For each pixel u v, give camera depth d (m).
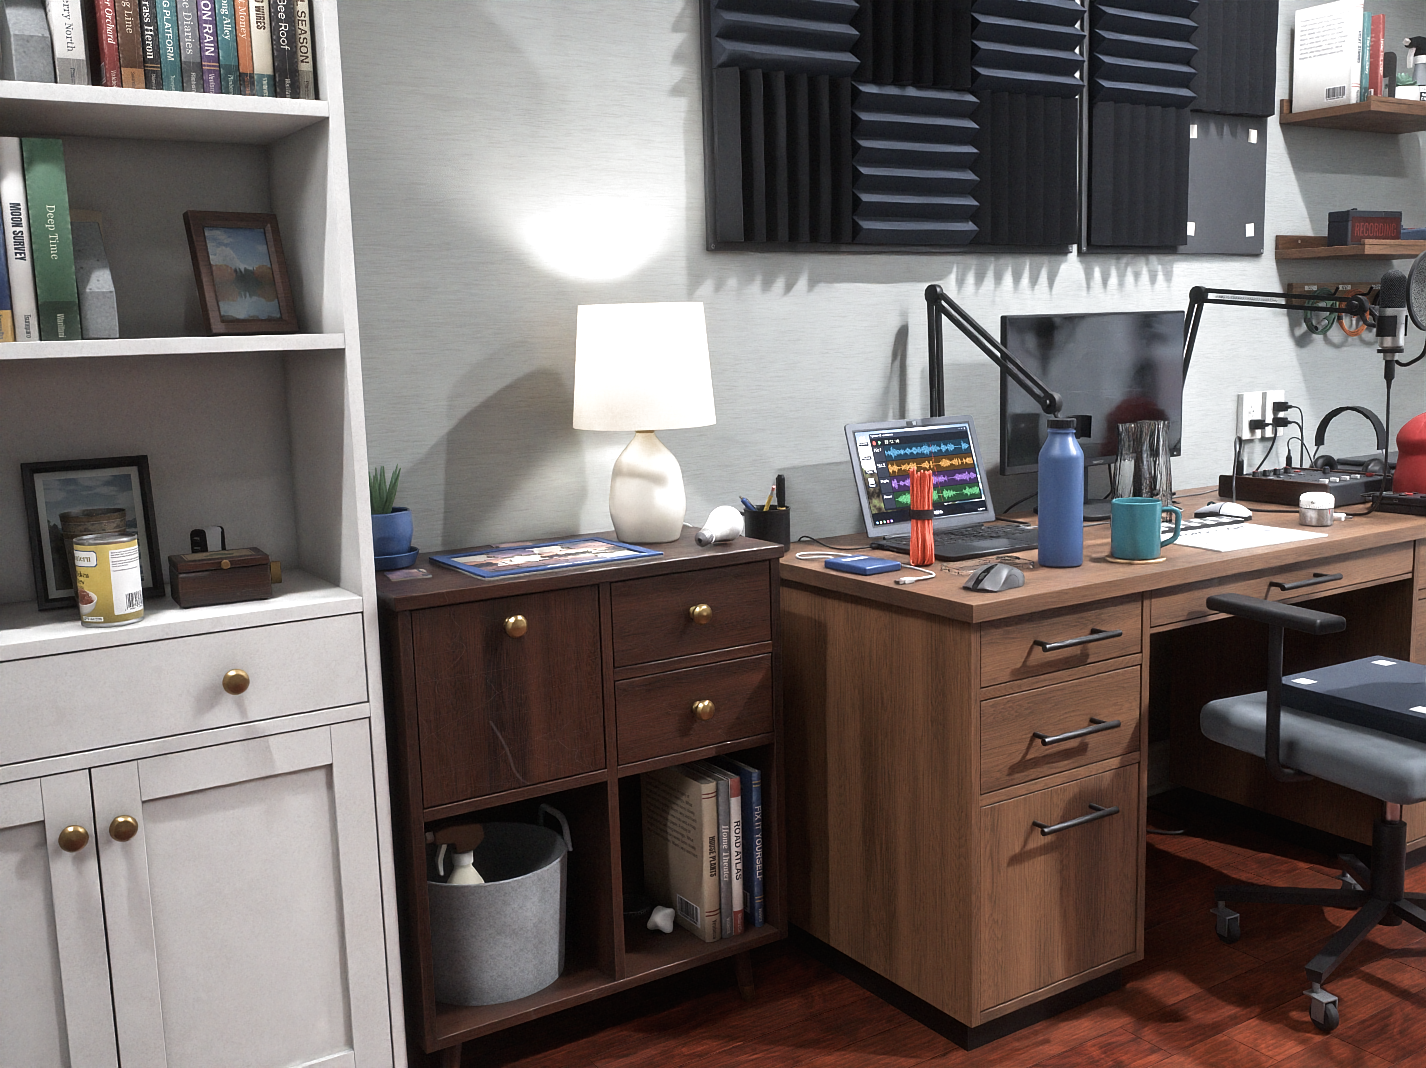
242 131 1.914
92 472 1.914
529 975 2.135
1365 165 3.591
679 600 2.164
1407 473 2.880
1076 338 2.842
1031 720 2.157
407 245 2.219
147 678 1.761
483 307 2.302
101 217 1.908
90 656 1.721
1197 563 2.314
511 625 1.975
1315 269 3.525
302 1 1.799
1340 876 2.702
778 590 2.265
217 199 2.026
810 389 2.691
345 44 2.130
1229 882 2.827
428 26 2.198
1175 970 2.457
